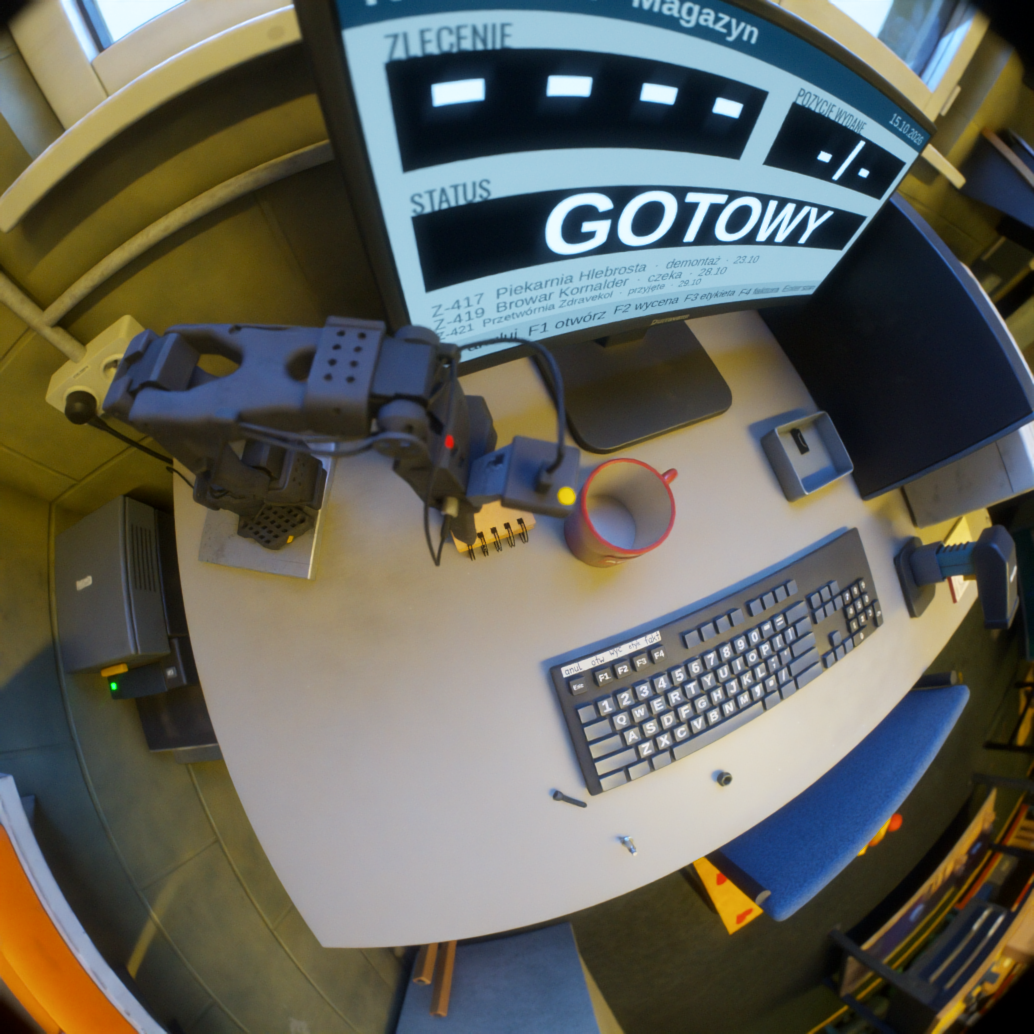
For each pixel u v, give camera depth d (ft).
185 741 1.425
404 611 1.203
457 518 0.891
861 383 1.135
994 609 0.693
